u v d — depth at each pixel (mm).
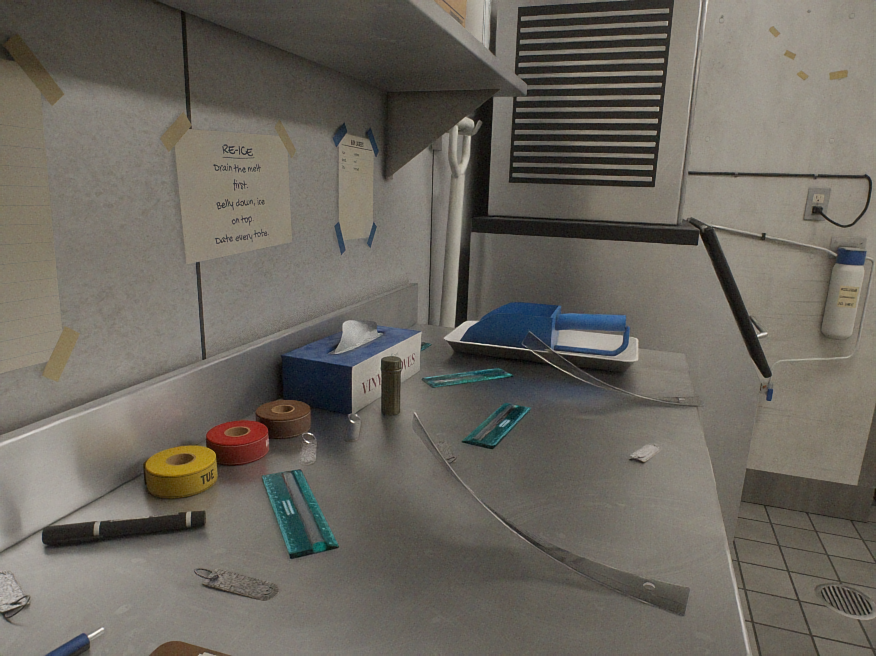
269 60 820
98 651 401
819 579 1866
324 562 509
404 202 1332
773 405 2230
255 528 556
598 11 1510
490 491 640
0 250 495
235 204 779
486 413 863
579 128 1587
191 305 728
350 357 863
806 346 2148
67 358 567
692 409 905
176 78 665
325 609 452
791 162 2039
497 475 676
